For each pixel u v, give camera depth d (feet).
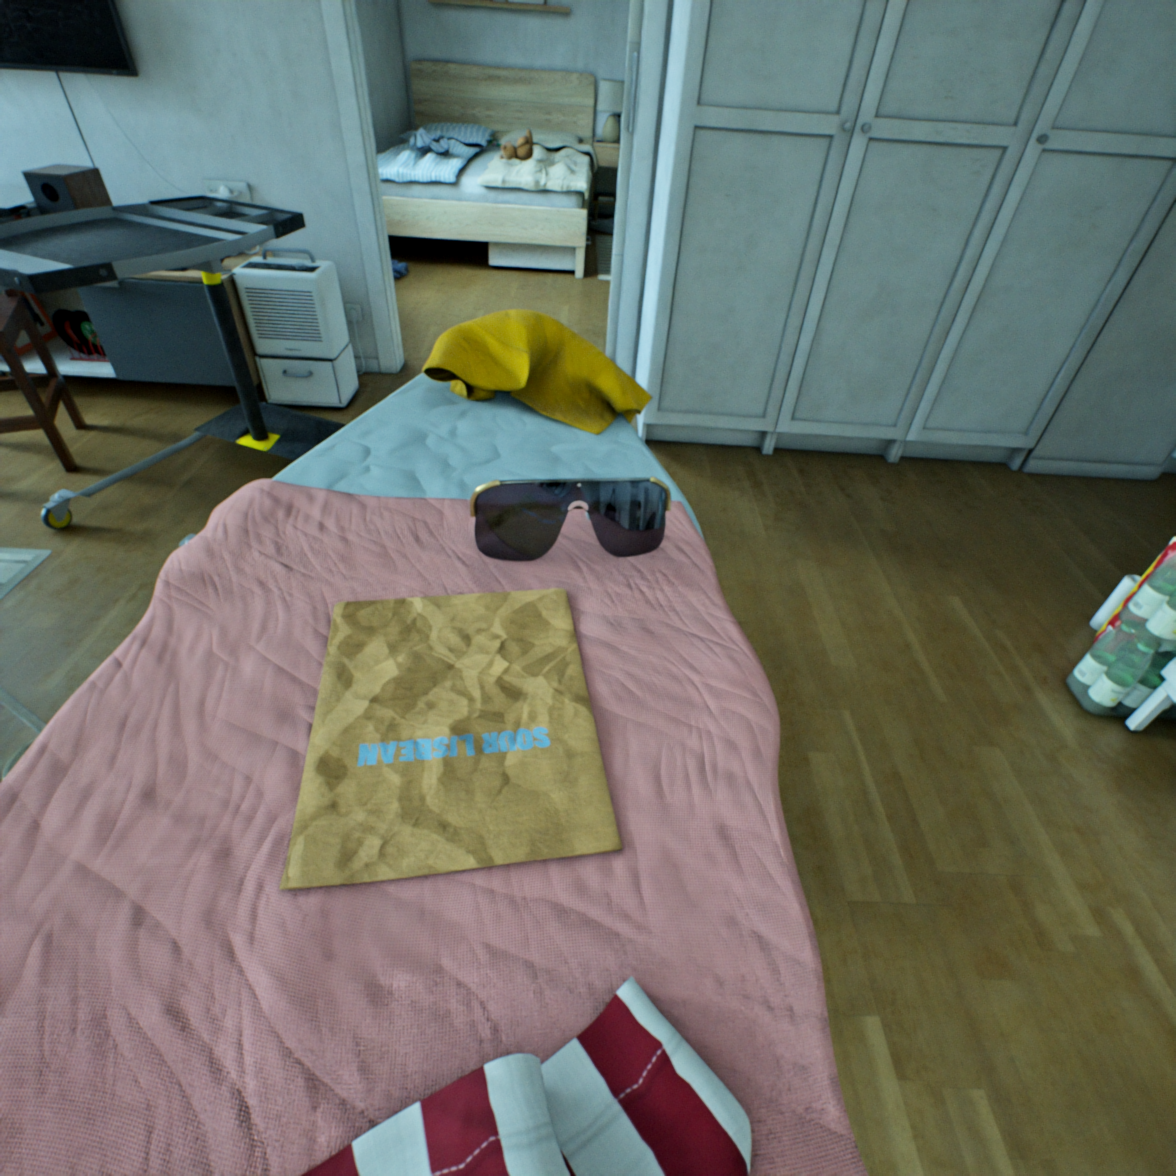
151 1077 0.783
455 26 16.137
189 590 1.424
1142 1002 3.643
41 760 1.094
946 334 7.146
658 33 6.957
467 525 1.670
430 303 11.978
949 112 5.893
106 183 8.033
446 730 1.183
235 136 7.682
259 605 1.408
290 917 0.919
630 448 2.034
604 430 2.117
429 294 12.374
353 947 0.902
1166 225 6.471
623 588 1.516
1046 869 4.204
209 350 7.851
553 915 0.950
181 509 6.680
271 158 7.816
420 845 1.016
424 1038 0.827
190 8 6.949
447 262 14.112
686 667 1.338
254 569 1.496
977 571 6.612
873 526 7.130
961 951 3.789
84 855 0.980
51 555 6.026
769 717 1.252
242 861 0.984
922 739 4.947
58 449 6.921
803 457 8.238
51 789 1.057
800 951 0.922
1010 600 6.285
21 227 5.343
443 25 16.130
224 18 6.996
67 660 5.086
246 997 0.846
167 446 7.615
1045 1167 3.079
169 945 0.892
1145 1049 3.471
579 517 1.722
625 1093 0.785
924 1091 3.272
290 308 7.677
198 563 1.494
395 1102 0.777
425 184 12.760
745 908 0.967
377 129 14.866
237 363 6.561
